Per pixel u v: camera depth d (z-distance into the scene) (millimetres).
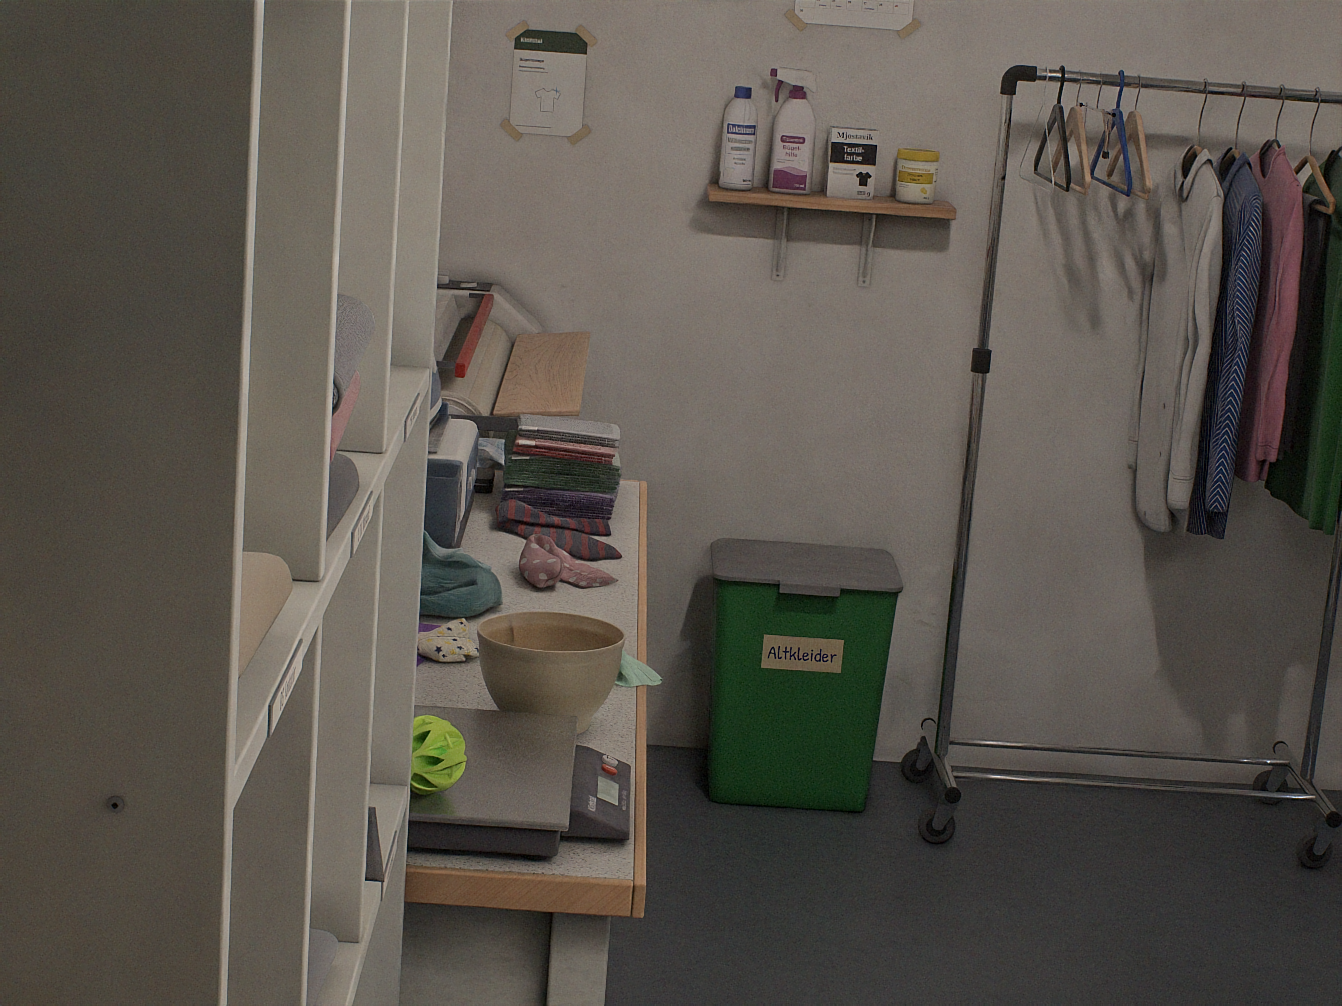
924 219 5279
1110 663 5500
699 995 4255
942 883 4843
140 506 1104
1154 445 5093
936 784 5408
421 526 2229
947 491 5408
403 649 2253
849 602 5071
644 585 3395
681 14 5178
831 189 5156
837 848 4987
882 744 5535
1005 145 4920
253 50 1061
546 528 3625
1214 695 5520
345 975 1869
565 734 2615
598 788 2507
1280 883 4973
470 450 3564
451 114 5221
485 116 5222
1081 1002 4341
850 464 5392
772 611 5075
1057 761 5548
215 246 1079
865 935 4564
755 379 5350
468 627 3077
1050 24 5192
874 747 5172
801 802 5186
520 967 2415
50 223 1076
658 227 5277
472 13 5173
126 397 1093
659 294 5308
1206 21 5193
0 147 1069
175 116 1067
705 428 5373
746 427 5373
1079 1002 4340
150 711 1125
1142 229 5289
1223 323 4863
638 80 5207
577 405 4397
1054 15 5187
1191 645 5493
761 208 5270
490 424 4354
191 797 1134
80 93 1064
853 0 5174
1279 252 4792
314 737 1511
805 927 4580
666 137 5234
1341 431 4844
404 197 2164
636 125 5229
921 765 5387
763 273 5300
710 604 5461
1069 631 5482
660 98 5216
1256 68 5215
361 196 1801
